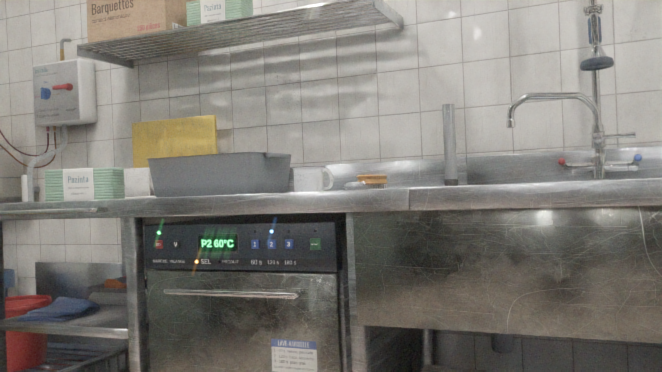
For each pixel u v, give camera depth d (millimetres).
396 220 1428
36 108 2682
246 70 2367
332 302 1514
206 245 1659
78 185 1980
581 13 1888
